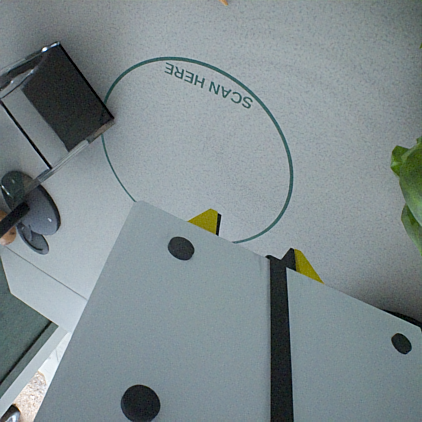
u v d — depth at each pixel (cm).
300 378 7.8
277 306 9.1
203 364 7.1
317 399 7.6
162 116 30.0
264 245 33.3
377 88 22.0
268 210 30.9
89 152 35.9
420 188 12.5
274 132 26.8
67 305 58.2
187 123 29.4
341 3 20.1
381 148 24.0
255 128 27.2
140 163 33.9
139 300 7.6
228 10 23.1
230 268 9.6
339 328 9.7
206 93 27.2
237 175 30.2
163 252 9.0
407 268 28.3
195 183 32.5
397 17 19.3
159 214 10.0
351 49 21.4
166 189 34.3
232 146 28.9
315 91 23.8
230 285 9.2
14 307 166.7
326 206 28.4
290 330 8.8
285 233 31.5
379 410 8.0
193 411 6.3
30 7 29.0
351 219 28.1
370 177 25.5
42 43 30.7
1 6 30.1
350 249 29.6
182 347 7.2
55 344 231.1
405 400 8.6
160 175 33.7
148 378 6.4
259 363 7.7
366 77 21.9
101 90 31.0
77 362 6.1
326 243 30.3
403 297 30.0
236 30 23.6
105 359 6.3
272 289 9.5
